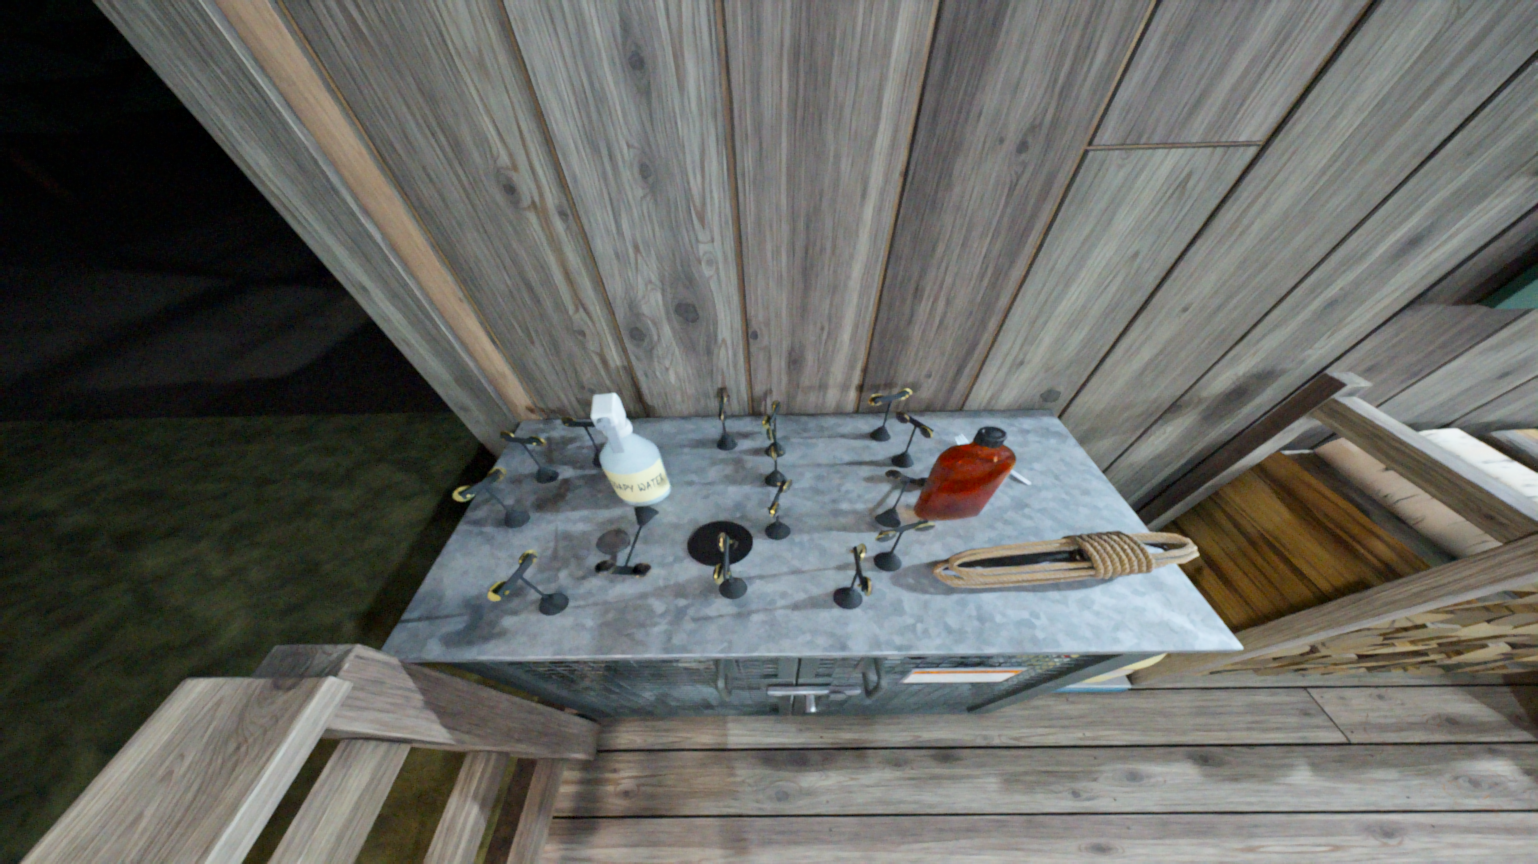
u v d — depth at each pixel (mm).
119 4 409
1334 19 436
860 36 443
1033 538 657
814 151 524
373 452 2036
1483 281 667
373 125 501
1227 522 990
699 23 435
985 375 814
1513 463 794
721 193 560
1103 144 521
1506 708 1158
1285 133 511
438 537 1669
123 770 387
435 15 430
